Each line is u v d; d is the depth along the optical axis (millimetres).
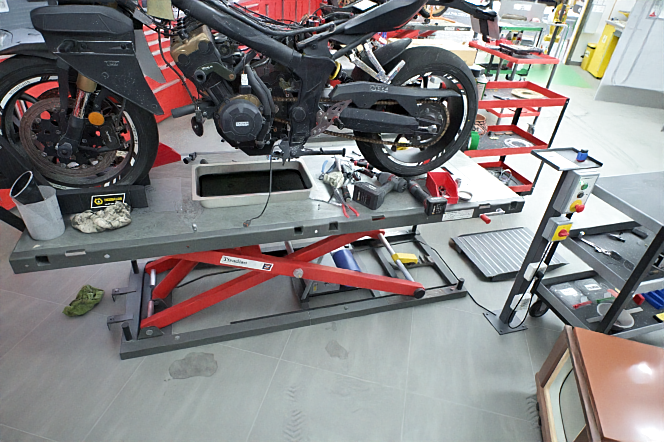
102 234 1537
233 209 1742
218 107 1508
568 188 1709
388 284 2178
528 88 3088
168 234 1566
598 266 1832
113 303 2170
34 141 1476
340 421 1721
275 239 1674
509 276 2561
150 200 1753
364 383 1879
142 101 1392
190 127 4209
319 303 2277
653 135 5039
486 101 2582
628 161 4294
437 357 2030
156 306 2121
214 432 1645
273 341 2039
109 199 1635
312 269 1955
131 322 2011
